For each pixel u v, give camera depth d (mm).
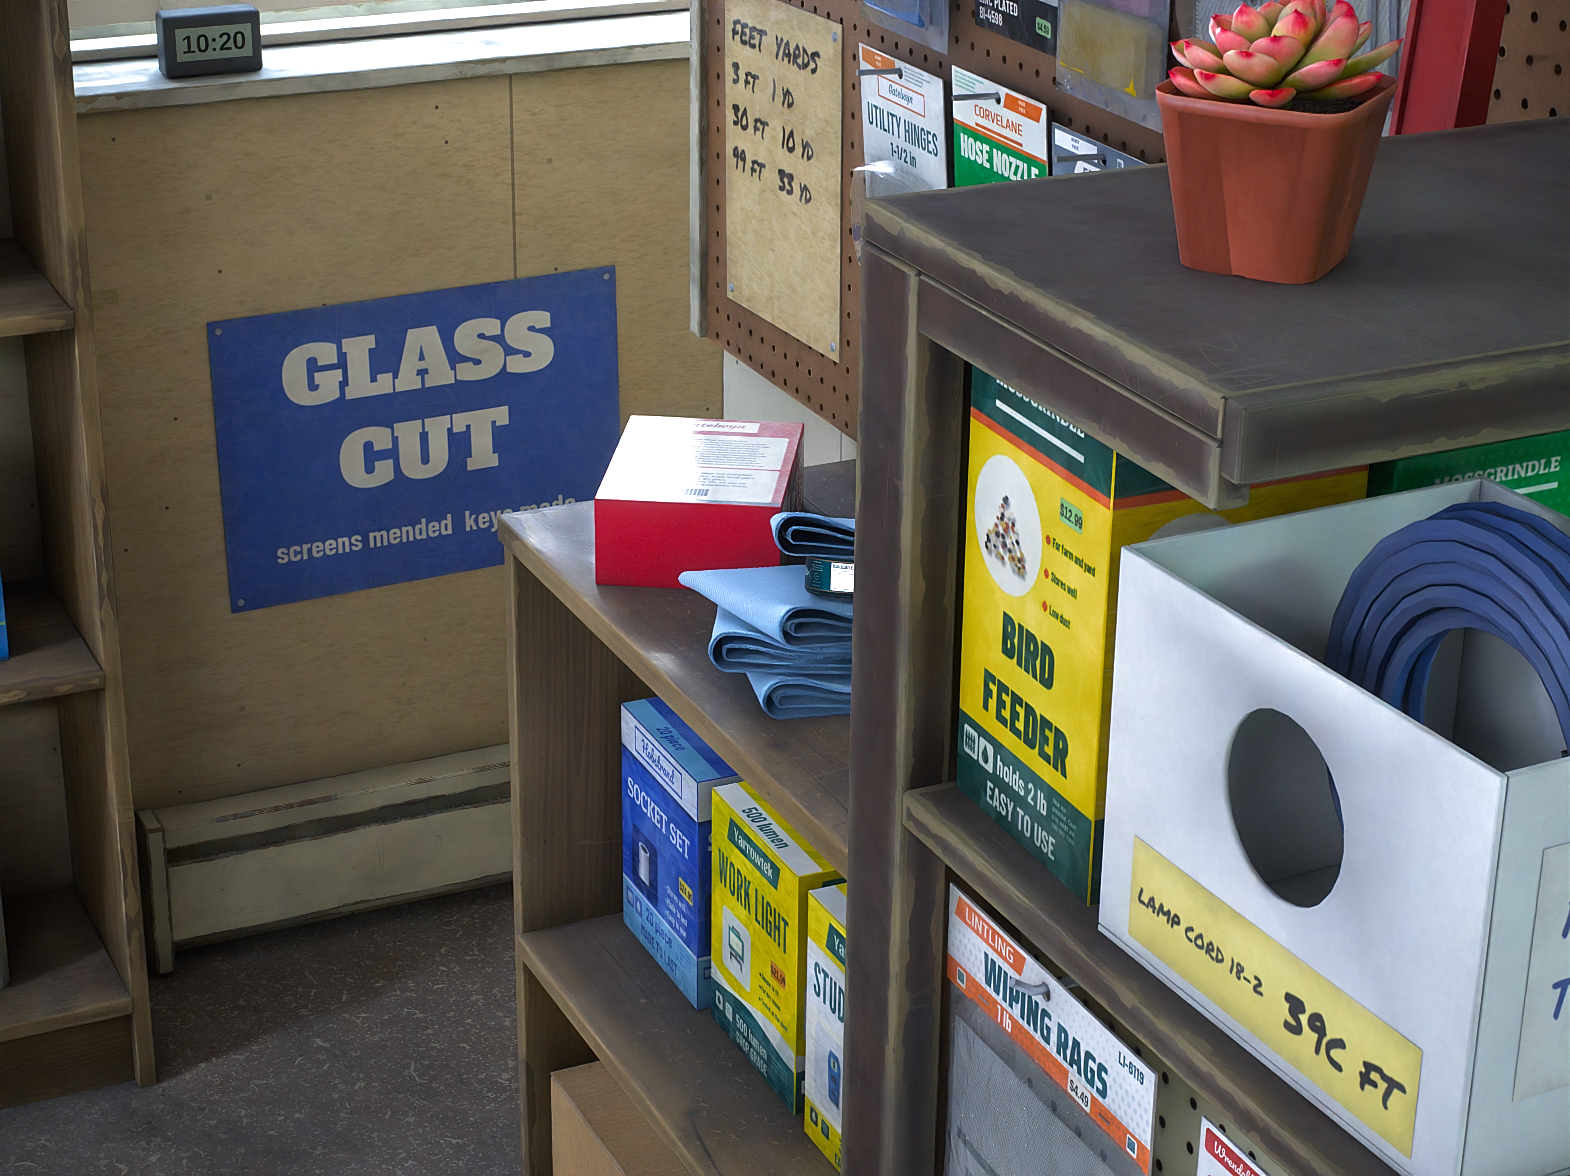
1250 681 1209
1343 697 1154
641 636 2298
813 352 2673
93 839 3361
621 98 3476
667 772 2529
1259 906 1231
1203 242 1306
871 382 1441
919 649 1458
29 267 3118
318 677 3577
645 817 2597
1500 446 1379
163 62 3253
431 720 3666
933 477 1425
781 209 2682
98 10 3327
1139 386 1215
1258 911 1233
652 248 3564
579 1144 2673
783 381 2742
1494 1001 1118
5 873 3492
